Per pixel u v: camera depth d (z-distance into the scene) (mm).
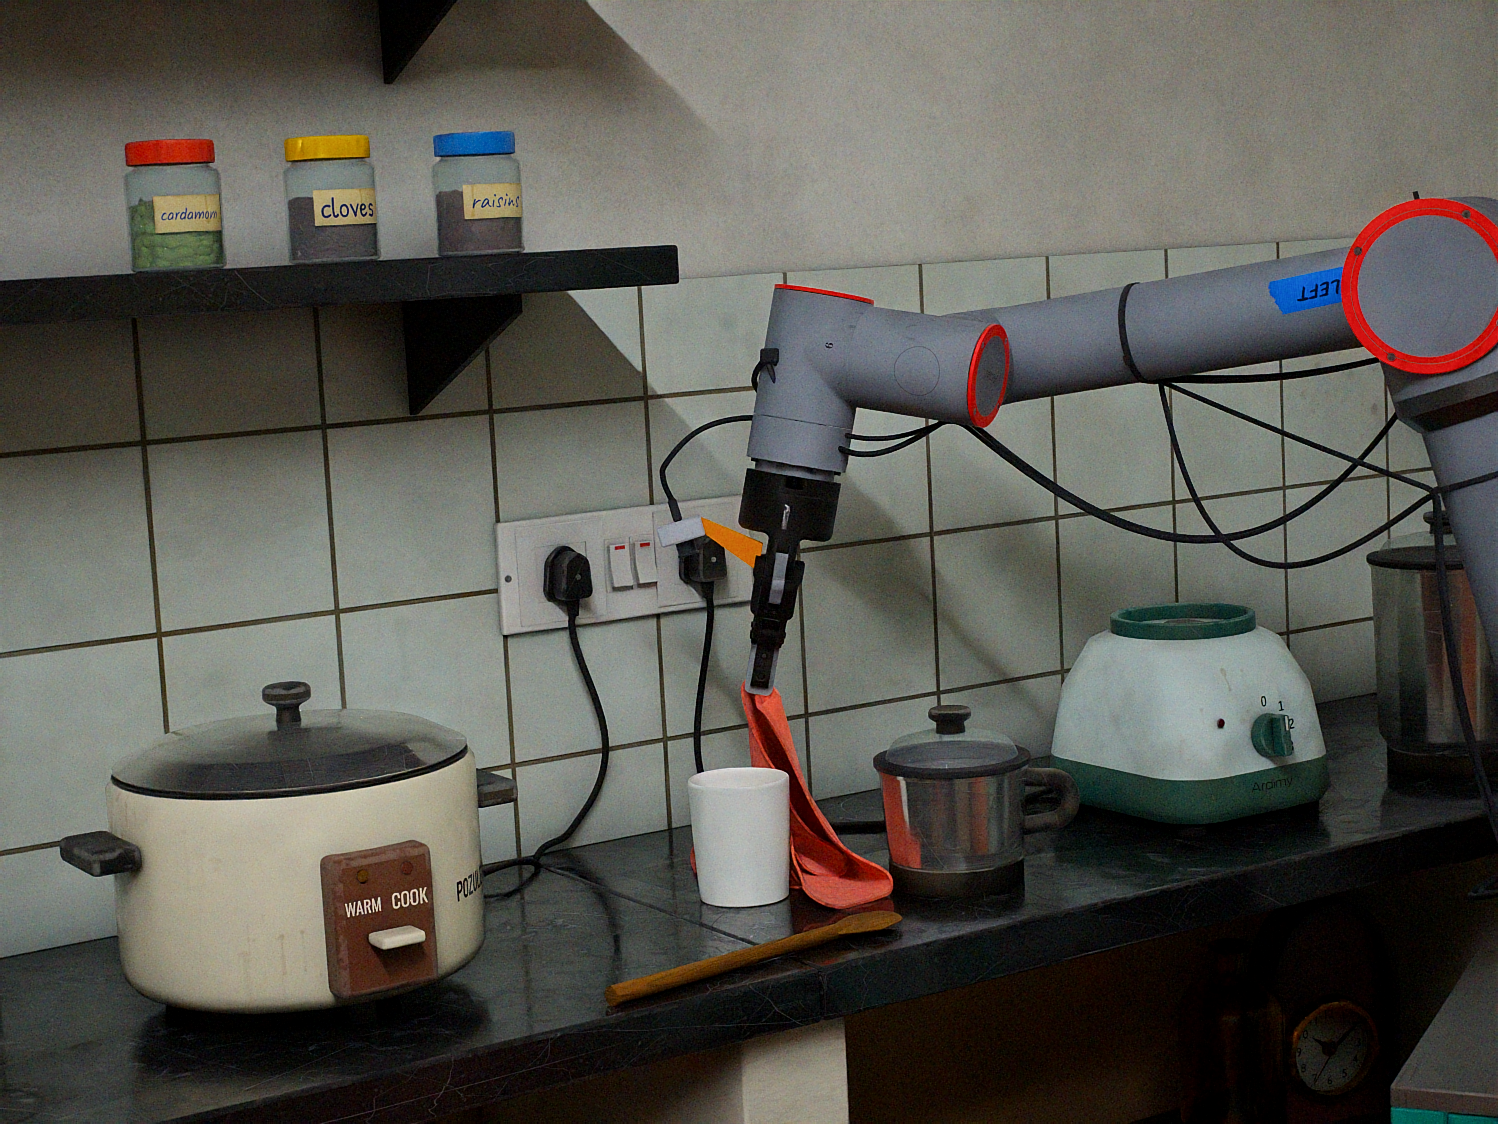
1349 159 2690
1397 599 2331
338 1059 1684
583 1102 2055
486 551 2174
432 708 2158
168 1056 1709
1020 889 2023
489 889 2111
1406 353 1744
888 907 1990
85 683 1996
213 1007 1728
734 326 2289
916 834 2012
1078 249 2504
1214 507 2614
